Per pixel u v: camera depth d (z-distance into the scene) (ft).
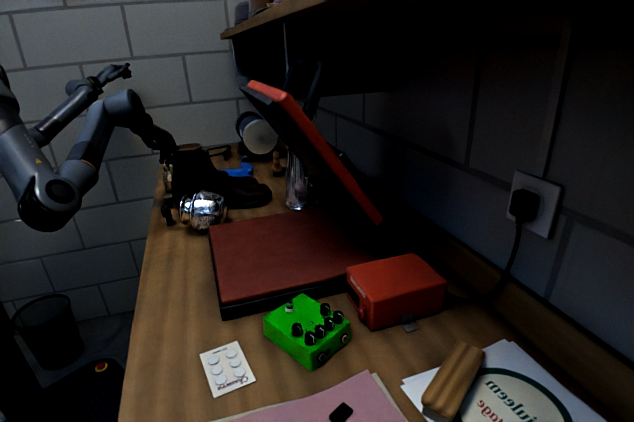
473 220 2.271
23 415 3.298
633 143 1.303
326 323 1.865
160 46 5.308
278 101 1.813
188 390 1.741
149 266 2.788
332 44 2.609
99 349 6.012
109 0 4.875
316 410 1.605
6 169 2.104
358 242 2.692
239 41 5.081
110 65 4.772
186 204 3.152
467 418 1.526
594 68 1.389
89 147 2.607
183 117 5.814
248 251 2.652
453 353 1.697
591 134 1.456
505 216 2.009
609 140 1.389
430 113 2.496
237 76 5.264
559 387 1.625
